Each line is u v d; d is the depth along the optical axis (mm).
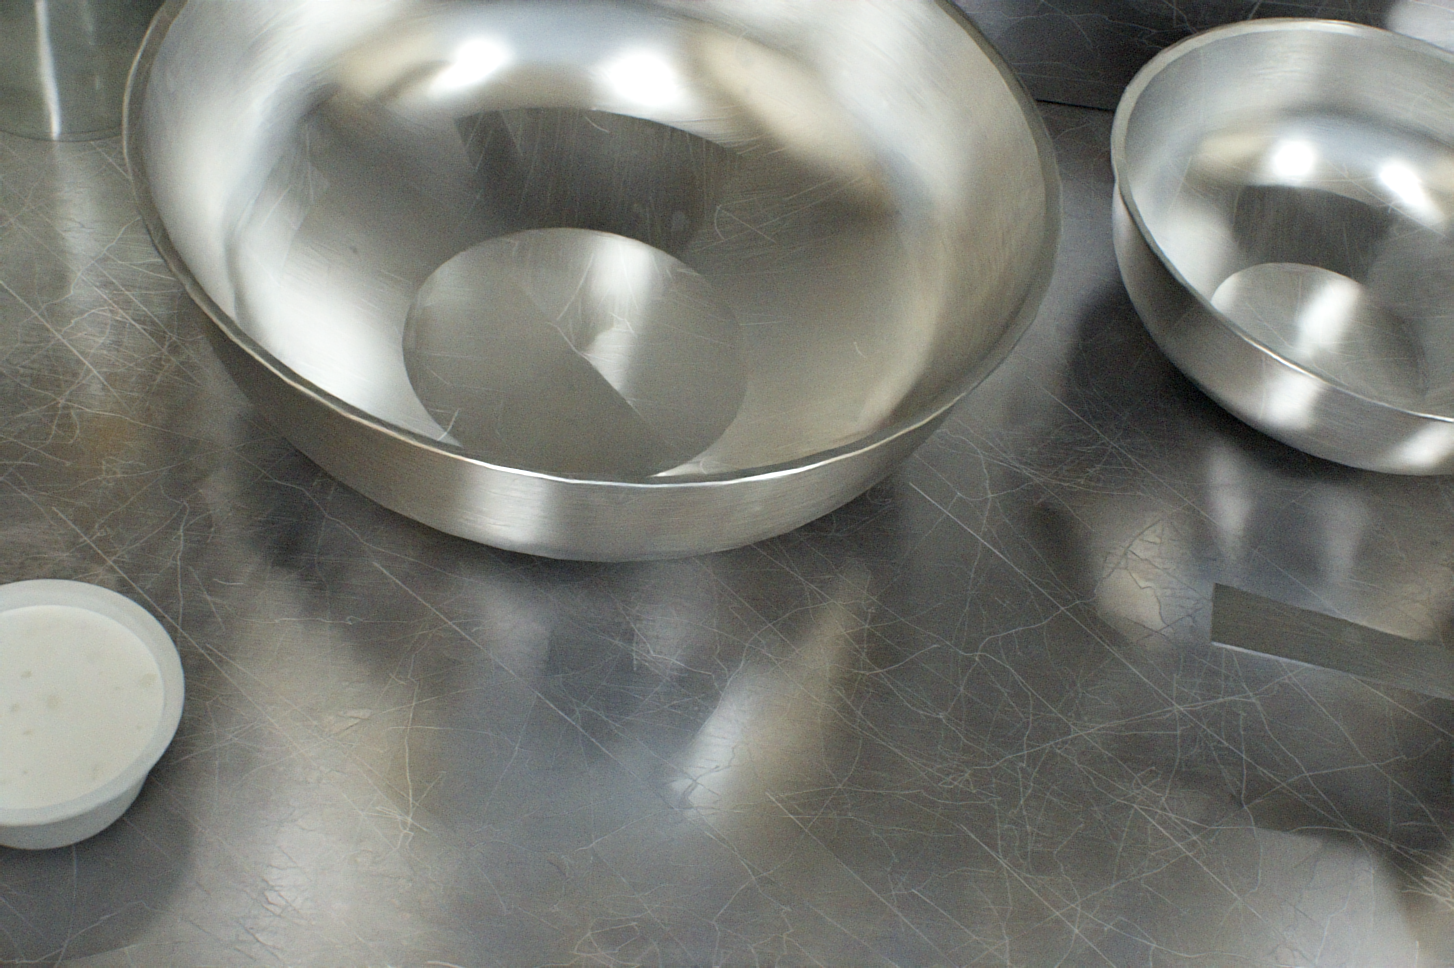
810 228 688
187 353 635
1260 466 677
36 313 636
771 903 541
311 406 515
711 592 606
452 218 683
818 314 670
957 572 626
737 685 585
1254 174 749
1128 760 590
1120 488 660
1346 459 639
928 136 668
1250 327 719
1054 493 654
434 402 636
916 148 673
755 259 689
